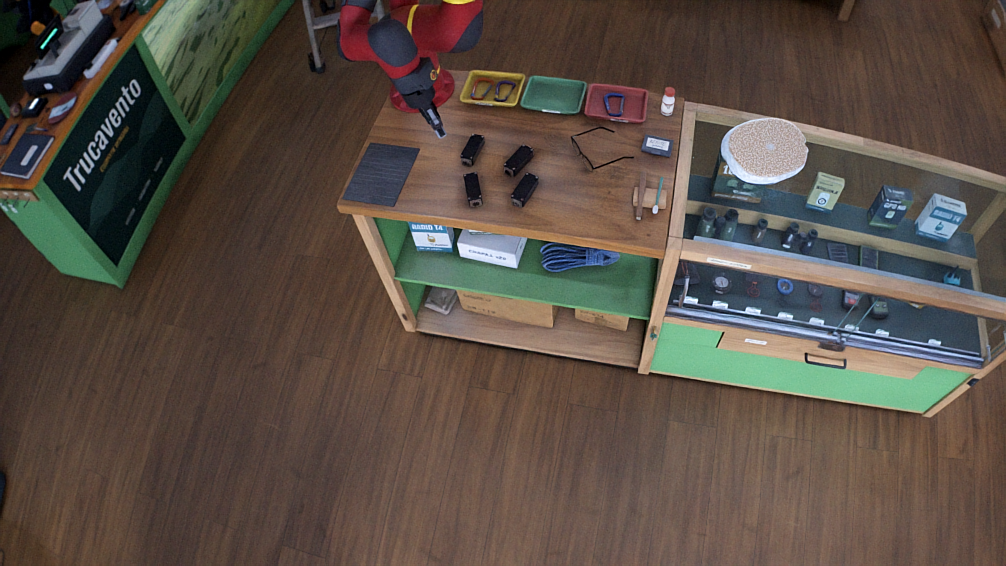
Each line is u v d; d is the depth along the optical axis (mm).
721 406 2493
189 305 2597
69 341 2480
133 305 2584
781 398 2515
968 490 2352
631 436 2428
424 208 1736
